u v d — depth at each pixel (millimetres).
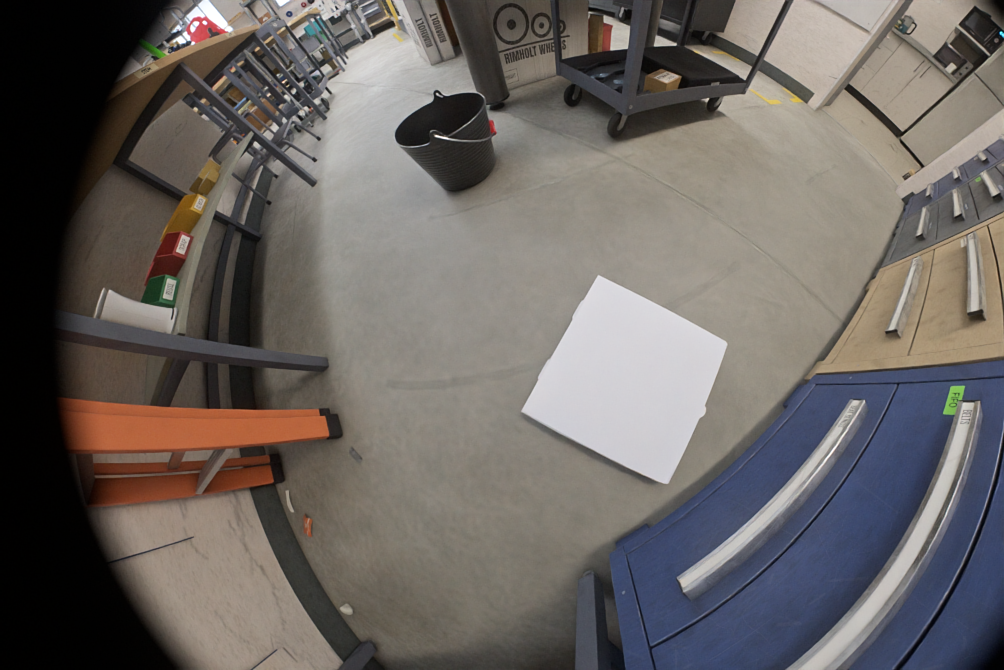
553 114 795
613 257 617
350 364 545
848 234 667
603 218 650
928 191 508
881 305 430
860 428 253
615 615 389
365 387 530
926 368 201
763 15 715
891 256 548
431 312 582
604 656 210
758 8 695
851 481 200
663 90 587
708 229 645
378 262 626
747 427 507
